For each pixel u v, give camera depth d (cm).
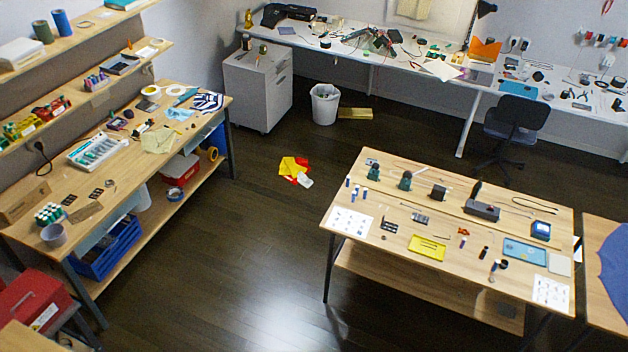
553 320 261.0
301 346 242.8
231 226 305.3
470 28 353.8
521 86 321.9
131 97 284.9
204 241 294.5
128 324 247.9
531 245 205.4
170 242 292.6
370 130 396.5
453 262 197.5
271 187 336.0
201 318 252.7
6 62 182.1
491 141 391.9
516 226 213.8
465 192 232.0
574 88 323.6
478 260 198.9
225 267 279.7
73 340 225.3
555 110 376.0
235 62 342.7
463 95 402.7
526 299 184.5
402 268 238.2
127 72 244.7
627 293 188.2
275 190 333.8
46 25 198.2
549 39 341.9
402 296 269.3
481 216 215.9
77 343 224.3
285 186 337.5
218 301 261.4
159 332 245.2
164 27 293.5
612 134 368.7
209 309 257.2
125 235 253.1
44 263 250.3
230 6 359.6
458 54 356.5
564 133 385.8
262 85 340.1
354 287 272.7
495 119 313.7
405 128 401.1
